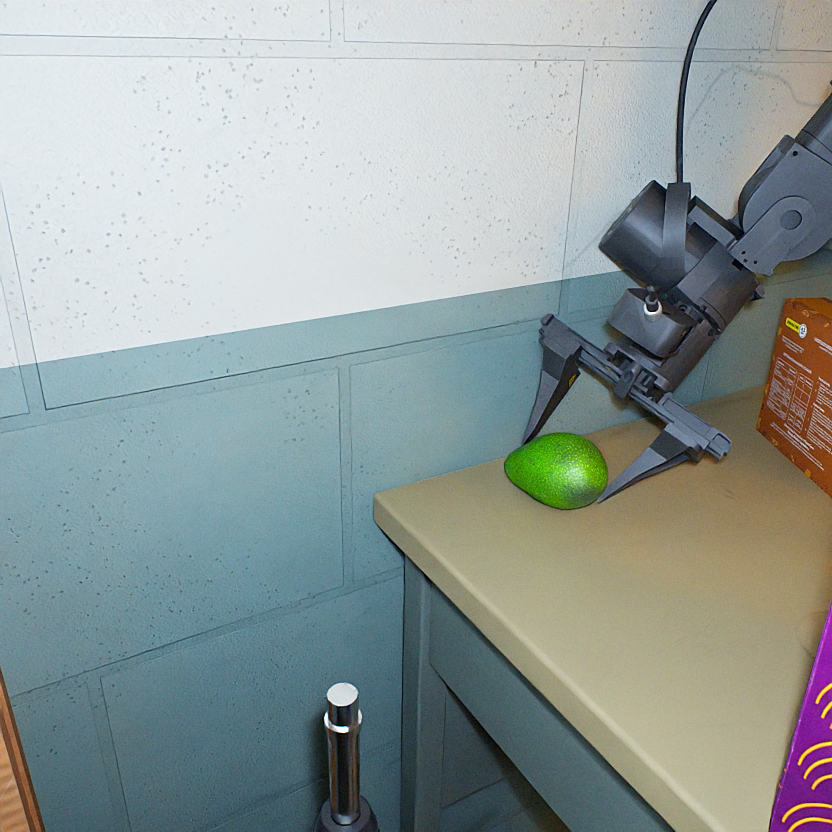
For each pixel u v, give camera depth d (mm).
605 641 476
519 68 550
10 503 486
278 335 535
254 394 543
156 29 427
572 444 579
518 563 546
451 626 617
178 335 499
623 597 514
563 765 518
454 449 658
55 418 480
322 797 743
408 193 544
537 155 586
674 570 542
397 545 607
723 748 405
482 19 522
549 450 583
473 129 550
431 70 517
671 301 597
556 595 515
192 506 552
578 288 659
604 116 604
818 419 647
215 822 683
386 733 755
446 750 747
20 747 449
